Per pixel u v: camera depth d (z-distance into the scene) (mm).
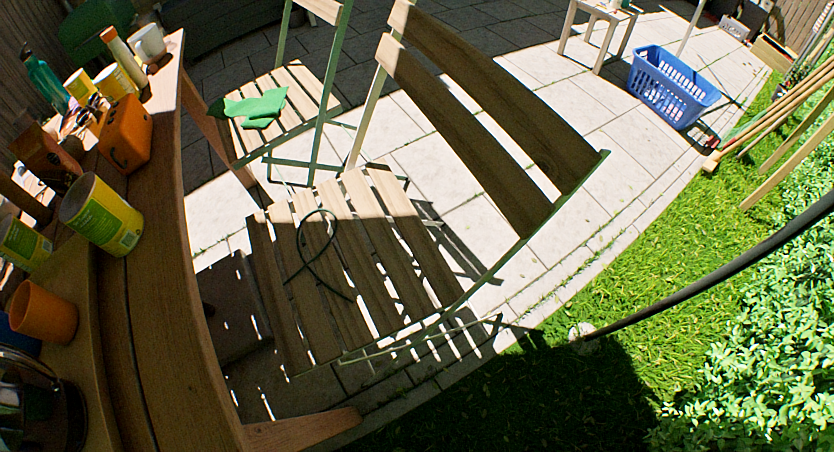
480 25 2001
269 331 918
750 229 1064
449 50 356
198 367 244
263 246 586
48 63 1030
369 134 1417
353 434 794
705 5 2911
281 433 369
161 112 471
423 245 576
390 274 549
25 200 298
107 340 250
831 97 642
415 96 427
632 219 1134
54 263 284
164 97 501
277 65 943
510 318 966
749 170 1238
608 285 974
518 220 315
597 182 1235
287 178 1304
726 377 630
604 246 1080
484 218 1162
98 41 1117
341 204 630
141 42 535
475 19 2059
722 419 505
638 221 1128
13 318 171
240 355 896
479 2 2261
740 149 1340
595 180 1241
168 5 1653
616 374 828
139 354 245
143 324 264
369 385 875
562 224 1137
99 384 201
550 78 1633
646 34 2092
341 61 1786
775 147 1344
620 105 1517
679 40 2109
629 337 889
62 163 234
